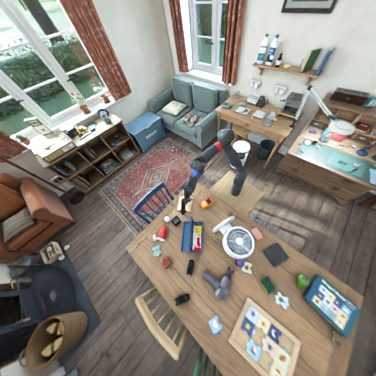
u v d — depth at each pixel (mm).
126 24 1970
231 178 1564
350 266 1578
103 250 1916
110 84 2143
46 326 1355
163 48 2505
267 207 2027
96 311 1571
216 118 2366
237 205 1389
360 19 1196
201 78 2599
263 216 1964
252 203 1386
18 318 1386
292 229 1839
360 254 1629
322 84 1610
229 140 936
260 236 1117
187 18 2190
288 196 2088
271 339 828
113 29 1899
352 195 1761
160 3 2135
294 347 803
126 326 1481
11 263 1935
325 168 1420
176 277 1046
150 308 1542
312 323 856
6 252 1622
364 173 1349
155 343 1394
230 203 1407
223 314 914
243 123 2031
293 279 977
